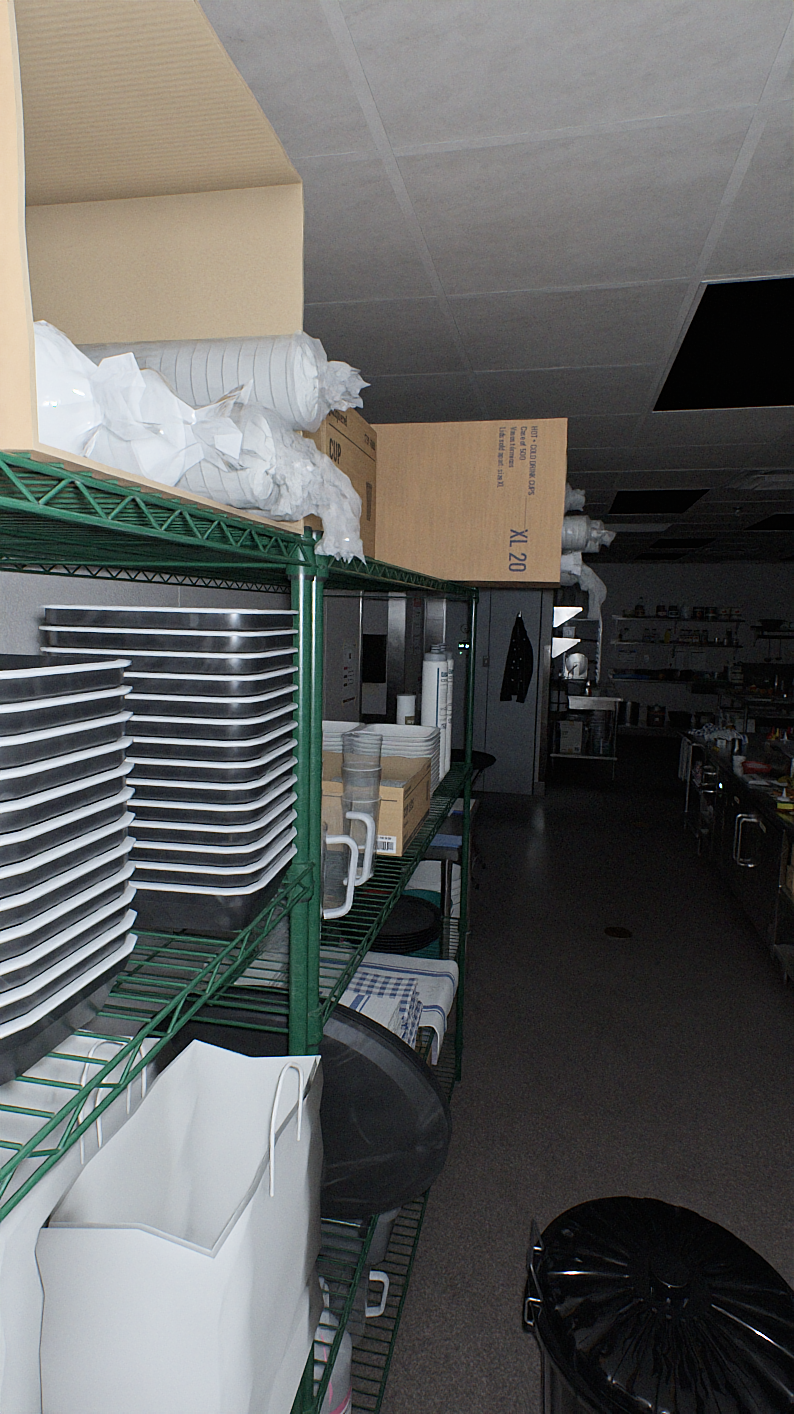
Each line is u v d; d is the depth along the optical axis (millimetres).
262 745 730
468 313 2034
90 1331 698
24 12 586
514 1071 2981
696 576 11063
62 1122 1017
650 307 1976
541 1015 3398
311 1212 915
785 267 1749
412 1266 2100
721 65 1128
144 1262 687
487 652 7454
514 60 1121
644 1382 1229
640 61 1120
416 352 2341
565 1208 2314
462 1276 2074
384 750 2046
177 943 2009
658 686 11360
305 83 1177
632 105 1213
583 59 1117
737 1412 1194
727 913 4631
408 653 4820
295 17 1052
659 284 1842
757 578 10897
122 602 1680
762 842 3935
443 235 1623
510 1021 3341
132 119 703
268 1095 933
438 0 1019
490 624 7414
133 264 843
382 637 5203
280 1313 826
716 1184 2432
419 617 5115
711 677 11146
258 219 808
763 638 10690
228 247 819
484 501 1889
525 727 7464
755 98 1196
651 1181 2434
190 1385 677
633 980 3747
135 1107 898
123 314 853
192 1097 957
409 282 1853
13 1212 705
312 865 953
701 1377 1237
